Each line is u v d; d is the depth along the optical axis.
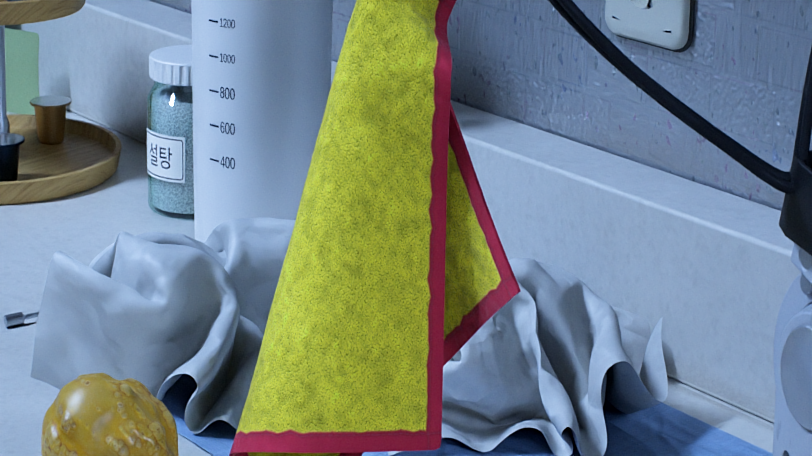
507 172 1.254
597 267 1.196
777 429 0.784
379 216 0.894
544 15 1.293
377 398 0.903
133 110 1.633
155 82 1.598
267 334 0.919
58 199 1.470
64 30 1.715
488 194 1.272
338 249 0.896
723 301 1.114
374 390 0.902
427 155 0.888
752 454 1.052
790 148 1.135
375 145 0.890
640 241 1.163
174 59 1.418
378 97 0.887
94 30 1.671
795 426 0.773
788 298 0.787
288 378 0.903
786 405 0.777
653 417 1.098
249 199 1.297
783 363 0.775
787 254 1.070
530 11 1.304
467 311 0.916
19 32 1.696
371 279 0.897
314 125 1.306
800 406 0.766
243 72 1.277
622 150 1.250
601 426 1.036
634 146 1.240
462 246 0.905
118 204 1.463
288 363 0.904
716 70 1.175
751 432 1.083
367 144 0.890
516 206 1.251
